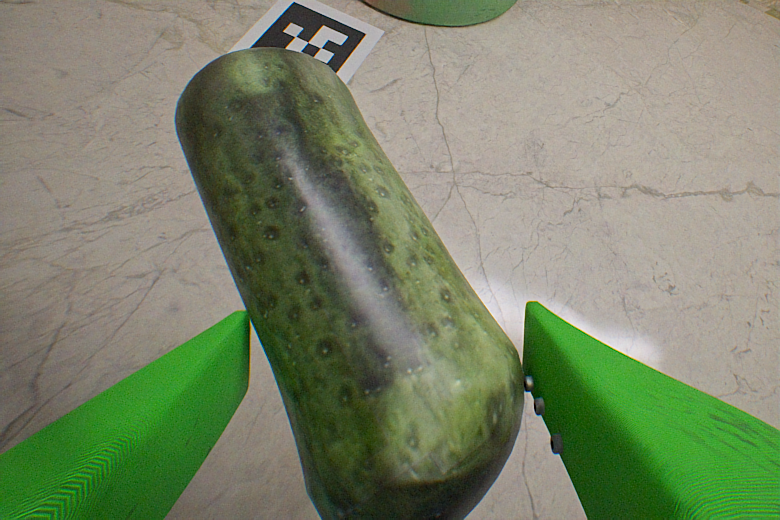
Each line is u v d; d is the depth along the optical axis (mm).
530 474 284
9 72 328
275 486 249
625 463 65
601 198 416
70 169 302
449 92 430
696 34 598
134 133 324
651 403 73
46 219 286
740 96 555
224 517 242
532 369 111
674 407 72
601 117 470
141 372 78
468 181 385
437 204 366
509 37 494
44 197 292
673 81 534
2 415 249
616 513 67
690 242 419
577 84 486
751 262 427
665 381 80
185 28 383
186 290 283
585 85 489
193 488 244
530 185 401
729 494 54
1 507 61
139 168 313
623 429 68
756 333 387
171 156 324
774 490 56
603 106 479
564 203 401
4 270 273
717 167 480
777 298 413
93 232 287
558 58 499
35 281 272
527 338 117
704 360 361
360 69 414
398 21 459
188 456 81
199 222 307
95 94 332
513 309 339
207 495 244
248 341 103
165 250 291
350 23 439
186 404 76
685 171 464
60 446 67
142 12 379
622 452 66
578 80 490
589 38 532
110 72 343
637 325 361
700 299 390
